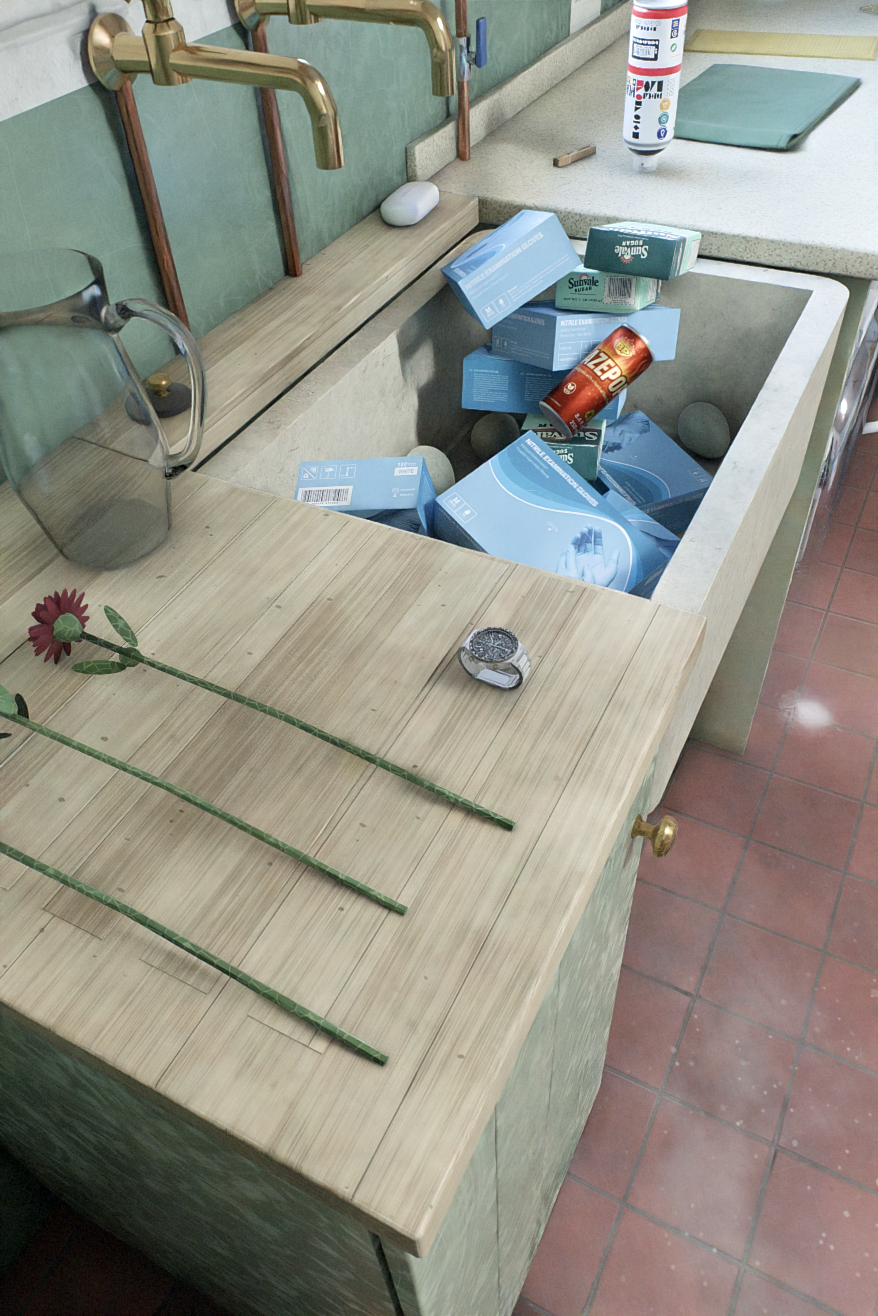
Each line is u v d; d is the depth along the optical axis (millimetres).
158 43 760
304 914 527
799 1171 1243
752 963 1446
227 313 1044
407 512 860
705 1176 1245
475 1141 462
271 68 735
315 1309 761
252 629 691
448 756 599
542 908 523
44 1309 1177
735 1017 1389
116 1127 625
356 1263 541
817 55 1615
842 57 1603
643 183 1258
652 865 1573
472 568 725
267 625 693
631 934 1489
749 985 1422
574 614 684
